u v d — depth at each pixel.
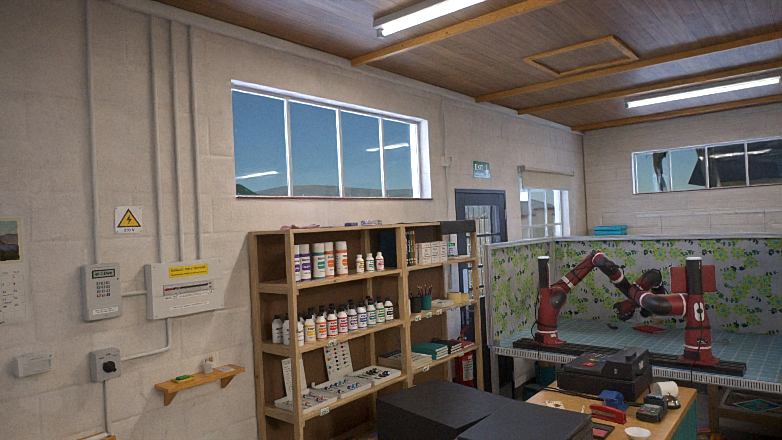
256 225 2.822
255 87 2.933
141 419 2.307
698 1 2.688
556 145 6.154
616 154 6.574
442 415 2.389
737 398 4.268
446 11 2.500
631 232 6.484
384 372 3.201
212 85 2.649
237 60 2.771
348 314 2.943
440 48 3.257
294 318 2.541
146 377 2.328
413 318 3.277
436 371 4.042
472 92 4.429
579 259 4.596
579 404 2.312
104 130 2.236
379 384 3.036
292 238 2.552
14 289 1.953
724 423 4.238
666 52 3.543
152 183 2.391
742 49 3.544
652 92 4.729
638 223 6.429
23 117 2.006
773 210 5.524
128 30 2.331
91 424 2.147
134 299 2.304
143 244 2.346
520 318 4.263
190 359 2.497
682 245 4.055
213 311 2.605
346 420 3.267
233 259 2.705
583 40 3.226
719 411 4.086
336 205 3.300
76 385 2.113
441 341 3.816
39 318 2.017
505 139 5.145
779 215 5.509
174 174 2.473
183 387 2.326
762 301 3.721
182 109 2.518
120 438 2.233
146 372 2.330
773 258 3.672
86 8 2.175
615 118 5.959
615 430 2.014
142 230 2.338
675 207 6.156
